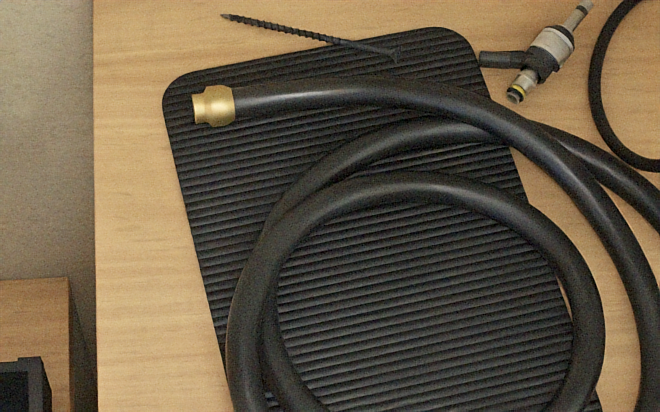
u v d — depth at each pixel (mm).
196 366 757
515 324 768
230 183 805
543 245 776
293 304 772
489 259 786
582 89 841
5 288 1157
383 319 768
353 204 778
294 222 761
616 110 835
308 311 770
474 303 774
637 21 865
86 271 1164
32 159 1028
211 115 806
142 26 856
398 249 788
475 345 762
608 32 852
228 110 807
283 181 806
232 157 813
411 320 768
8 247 1125
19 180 1049
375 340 763
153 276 781
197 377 754
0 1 884
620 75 846
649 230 799
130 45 850
